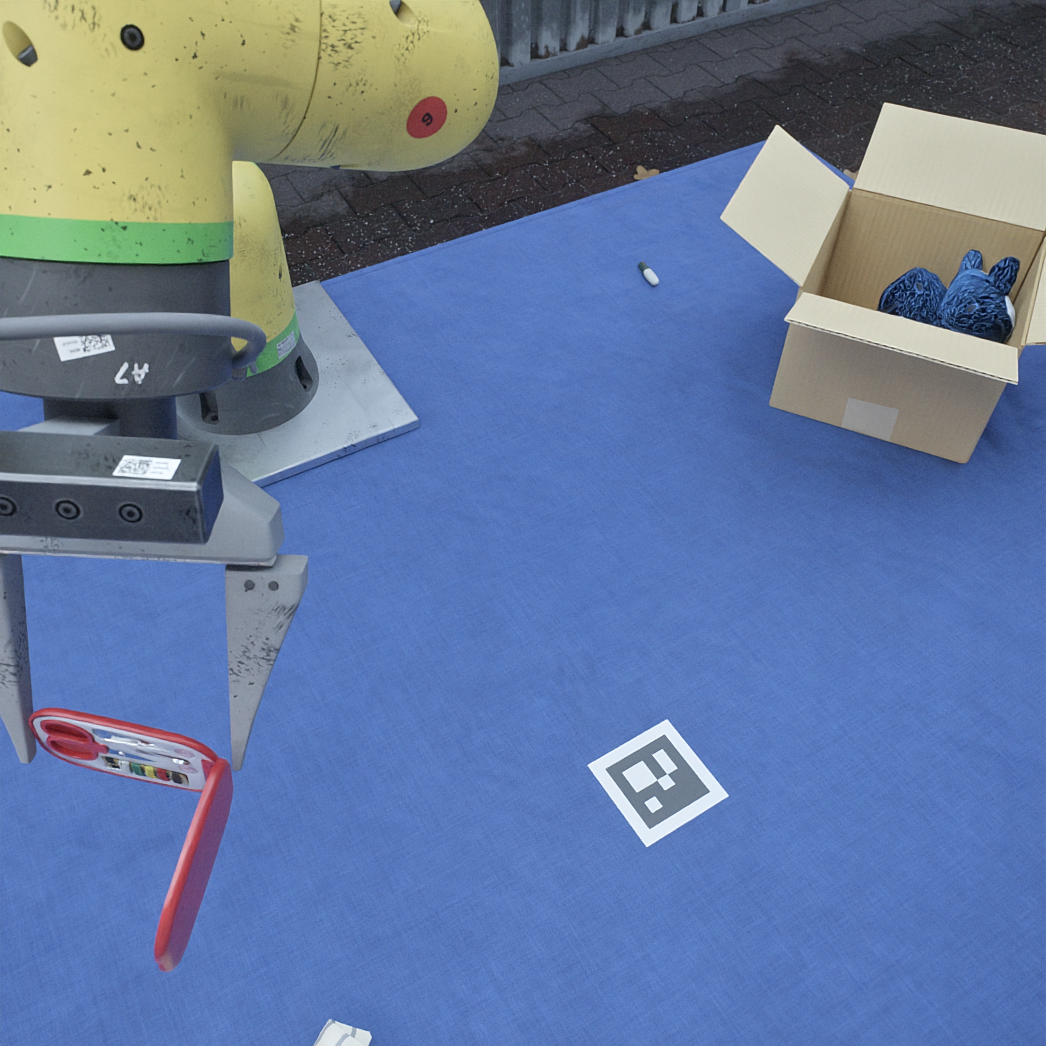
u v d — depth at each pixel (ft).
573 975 2.280
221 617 2.929
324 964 2.297
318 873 2.435
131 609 2.949
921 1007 2.234
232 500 1.399
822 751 2.643
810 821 2.517
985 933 2.338
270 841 2.487
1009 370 2.749
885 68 10.517
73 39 1.097
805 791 2.570
